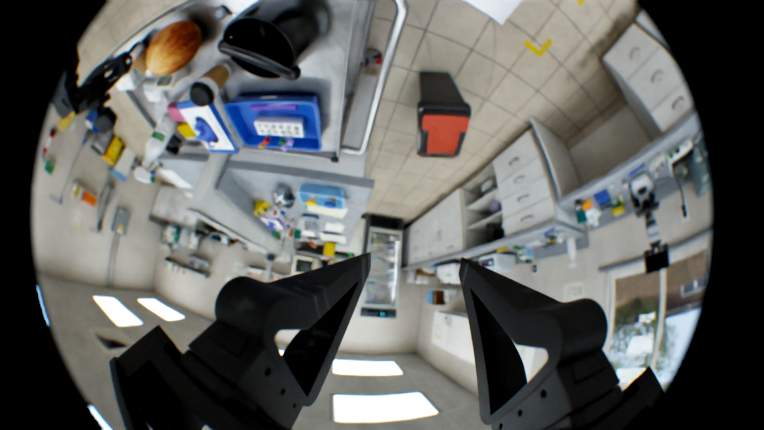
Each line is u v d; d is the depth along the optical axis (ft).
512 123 3.989
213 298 9.770
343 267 0.265
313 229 4.502
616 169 1.364
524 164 3.827
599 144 2.490
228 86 1.081
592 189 1.956
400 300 12.361
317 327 0.234
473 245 6.238
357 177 2.393
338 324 0.237
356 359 9.637
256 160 2.209
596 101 2.062
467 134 4.819
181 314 7.748
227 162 2.119
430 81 3.067
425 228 9.600
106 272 3.679
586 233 3.045
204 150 2.047
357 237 11.060
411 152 6.004
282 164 2.260
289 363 0.189
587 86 1.914
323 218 3.716
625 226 1.819
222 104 1.179
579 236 3.172
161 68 0.432
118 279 4.717
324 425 3.450
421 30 2.405
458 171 6.593
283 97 1.206
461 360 6.837
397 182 7.919
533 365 2.857
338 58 0.969
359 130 2.649
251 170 2.154
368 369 8.418
